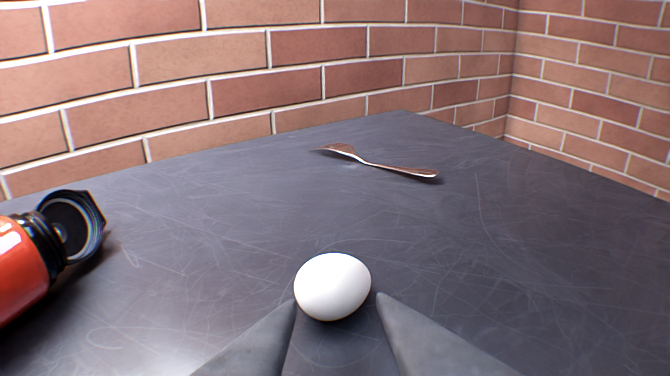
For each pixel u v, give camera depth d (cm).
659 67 78.0
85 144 48.5
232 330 22.1
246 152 51.4
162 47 51.2
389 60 80.7
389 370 19.3
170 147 57.5
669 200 83.6
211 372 10.8
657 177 85.5
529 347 19.9
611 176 98.1
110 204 37.1
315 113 73.3
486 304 23.8
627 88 87.3
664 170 83.4
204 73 56.8
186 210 36.2
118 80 48.7
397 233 32.5
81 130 47.5
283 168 46.0
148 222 33.9
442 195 39.1
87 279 25.5
